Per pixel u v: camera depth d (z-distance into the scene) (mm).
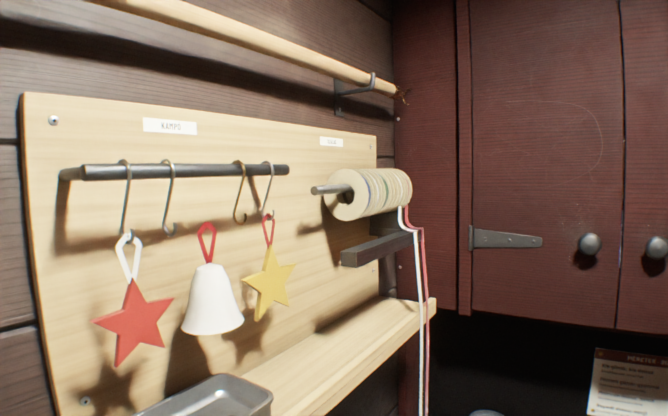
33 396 256
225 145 394
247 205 422
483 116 639
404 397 797
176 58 357
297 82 509
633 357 655
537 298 615
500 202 637
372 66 682
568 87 562
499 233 640
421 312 573
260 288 368
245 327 424
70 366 270
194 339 367
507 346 791
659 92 493
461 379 855
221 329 304
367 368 436
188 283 361
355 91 568
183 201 354
